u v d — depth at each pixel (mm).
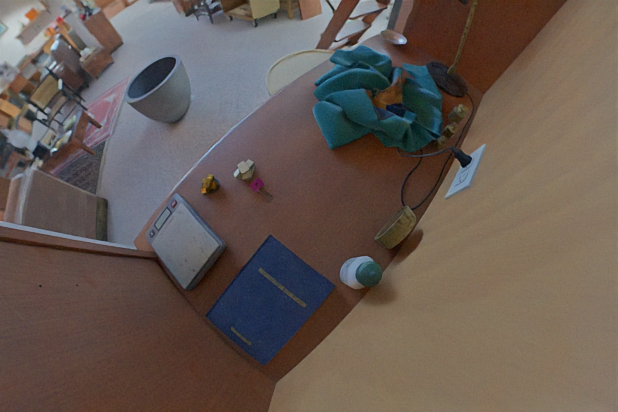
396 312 215
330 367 228
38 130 1543
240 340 325
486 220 167
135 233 1148
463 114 419
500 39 308
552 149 102
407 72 502
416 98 457
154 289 286
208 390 191
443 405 69
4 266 59
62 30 1587
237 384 244
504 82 333
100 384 85
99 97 1540
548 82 133
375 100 431
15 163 1136
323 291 349
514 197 137
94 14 1131
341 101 397
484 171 234
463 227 208
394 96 418
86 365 87
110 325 148
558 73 113
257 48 1567
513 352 58
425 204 403
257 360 316
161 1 2378
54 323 84
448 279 170
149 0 2362
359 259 290
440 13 378
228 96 1404
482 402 52
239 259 376
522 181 134
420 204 398
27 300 69
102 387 85
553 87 120
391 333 187
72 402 53
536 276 73
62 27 1537
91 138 1371
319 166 419
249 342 325
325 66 496
